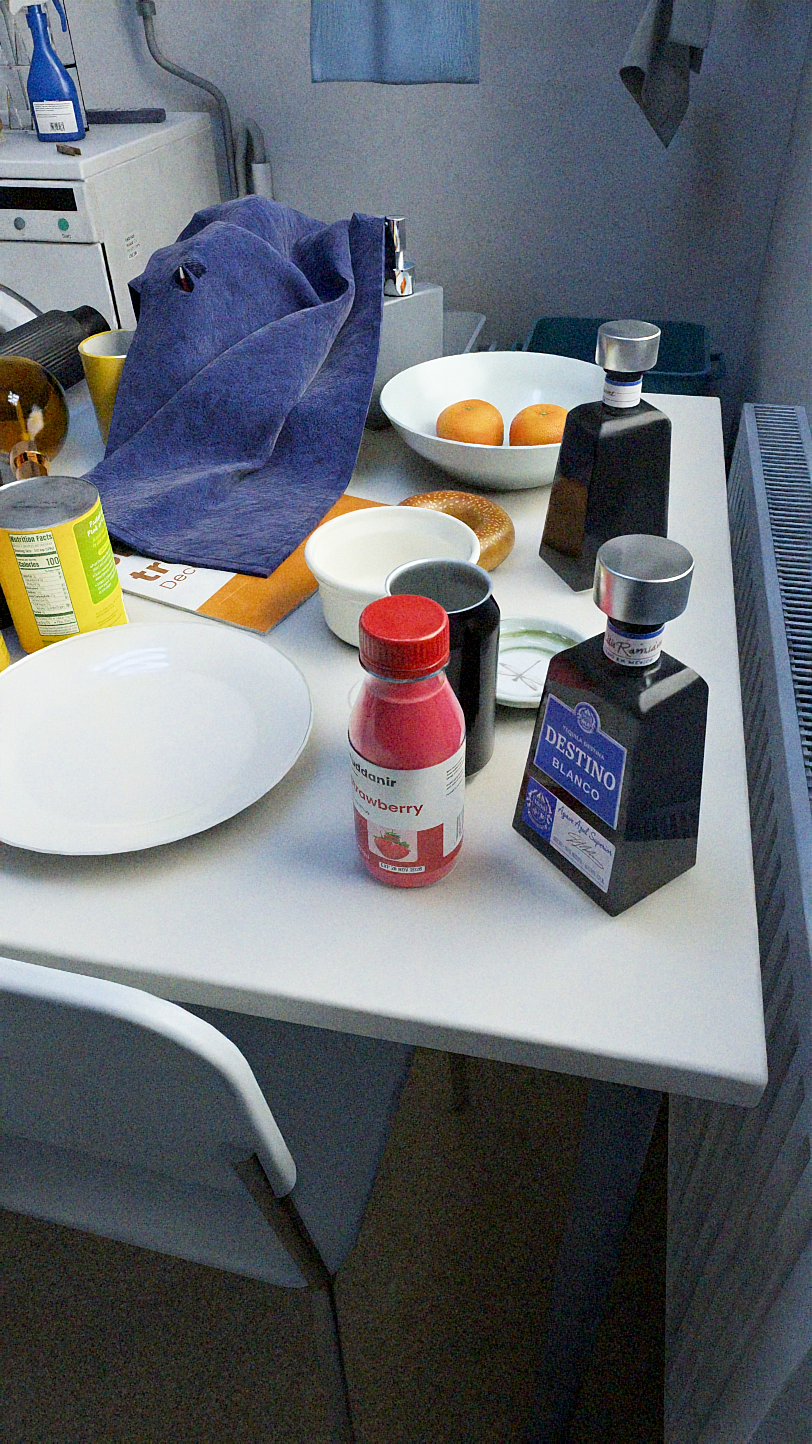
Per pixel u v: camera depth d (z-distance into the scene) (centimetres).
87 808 54.2
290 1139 69.4
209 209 88.5
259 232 87.1
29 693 61.2
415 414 90.8
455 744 45.0
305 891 49.9
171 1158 47.7
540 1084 121.2
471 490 85.4
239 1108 39.7
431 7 145.3
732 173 186.5
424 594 54.5
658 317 205.6
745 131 181.9
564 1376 76.0
